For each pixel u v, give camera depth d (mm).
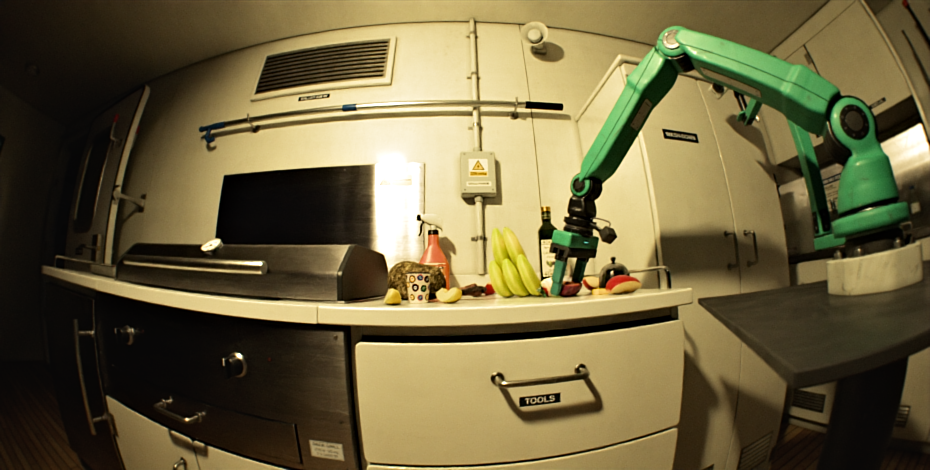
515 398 445
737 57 323
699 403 636
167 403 376
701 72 419
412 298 577
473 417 435
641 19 1205
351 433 414
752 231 709
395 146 1173
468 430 430
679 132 791
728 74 351
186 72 1214
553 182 1180
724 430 618
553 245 597
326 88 1194
